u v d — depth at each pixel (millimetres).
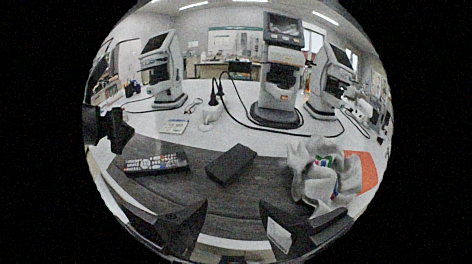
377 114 326
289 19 322
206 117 425
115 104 599
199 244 485
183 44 4297
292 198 201
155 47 347
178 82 560
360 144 324
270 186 232
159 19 2721
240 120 460
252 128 412
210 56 4141
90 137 54
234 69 2243
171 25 3638
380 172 138
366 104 446
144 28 2248
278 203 195
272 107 503
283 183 237
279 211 71
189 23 3778
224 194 215
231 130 405
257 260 366
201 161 286
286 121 436
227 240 129
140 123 407
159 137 349
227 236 136
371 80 2691
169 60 443
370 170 188
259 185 236
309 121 476
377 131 399
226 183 222
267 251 444
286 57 321
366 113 446
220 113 490
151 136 348
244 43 4093
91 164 534
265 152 324
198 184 229
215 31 3939
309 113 544
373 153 254
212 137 370
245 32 3858
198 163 280
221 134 385
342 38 2955
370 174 174
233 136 379
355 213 93
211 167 244
